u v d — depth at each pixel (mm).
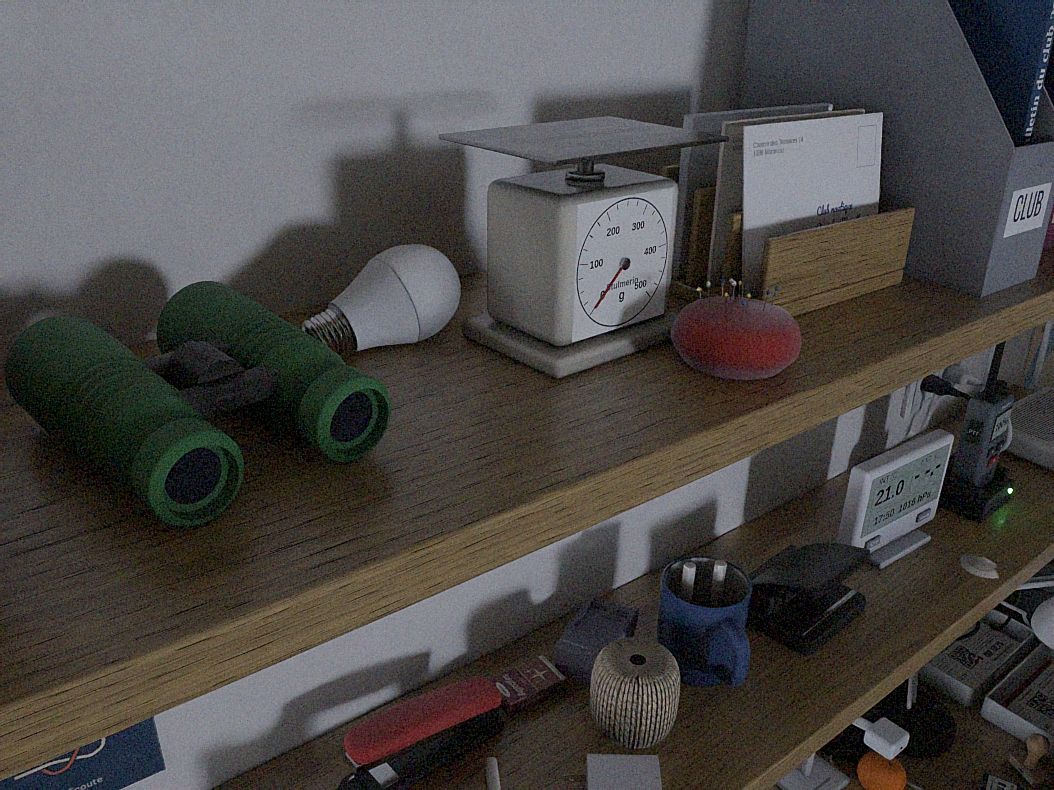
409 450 434
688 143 510
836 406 533
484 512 385
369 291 521
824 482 1175
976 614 946
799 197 624
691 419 471
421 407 477
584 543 900
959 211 665
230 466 374
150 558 349
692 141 513
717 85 794
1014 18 660
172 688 310
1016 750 1376
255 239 577
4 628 308
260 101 548
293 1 539
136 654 299
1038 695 1479
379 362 530
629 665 748
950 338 601
